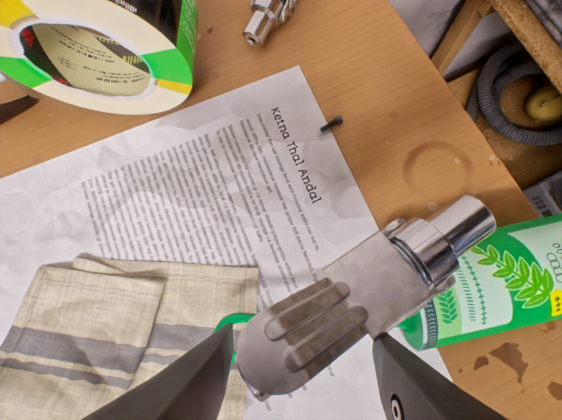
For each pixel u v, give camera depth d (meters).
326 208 0.252
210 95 0.277
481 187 0.254
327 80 0.278
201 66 0.284
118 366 0.215
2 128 0.275
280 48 0.286
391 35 0.286
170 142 0.268
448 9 0.790
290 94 0.275
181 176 0.261
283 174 0.259
